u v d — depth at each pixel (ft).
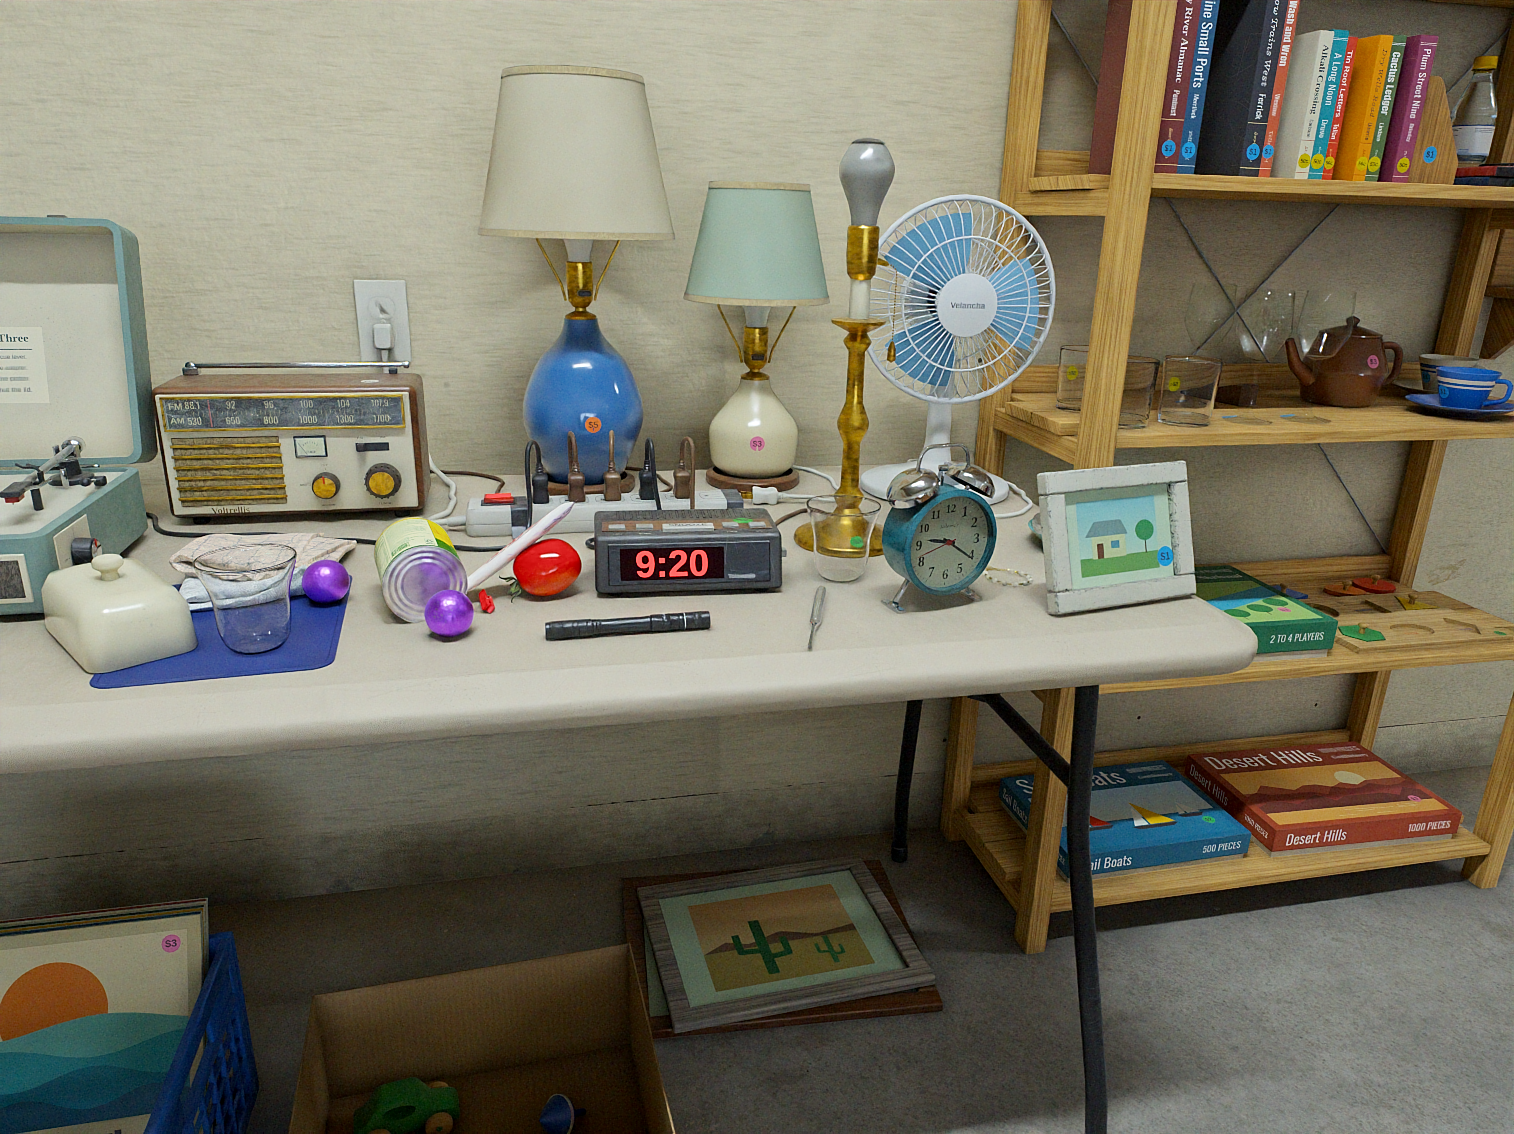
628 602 3.331
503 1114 4.311
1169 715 6.602
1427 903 5.850
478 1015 4.426
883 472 4.799
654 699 2.801
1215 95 4.445
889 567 3.732
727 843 6.162
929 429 4.705
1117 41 4.425
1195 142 4.237
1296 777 6.205
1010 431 5.279
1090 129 5.259
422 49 4.484
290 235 4.601
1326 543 6.441
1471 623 5.693
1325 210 5.701
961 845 6.276
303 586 3.184
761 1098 4.439
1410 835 5.858
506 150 3.995
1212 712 6.674
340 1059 4.308
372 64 4.460
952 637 3.121
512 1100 4.379
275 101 4.424
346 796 5.521
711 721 5.871
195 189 4.462
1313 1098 4.515
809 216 4.387
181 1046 3.587
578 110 3.904
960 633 3.153
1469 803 6.890
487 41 4.529
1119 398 4.434
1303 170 4.371
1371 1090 4.565
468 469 5.109
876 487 4.649
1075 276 5.497
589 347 4.378
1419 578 6.701
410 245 4.724
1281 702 6.778
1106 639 3.172
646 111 4.133
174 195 4.452
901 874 5.982
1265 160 4.345
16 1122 3.818
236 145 4.444
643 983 5.009
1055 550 3.272
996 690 3.046
